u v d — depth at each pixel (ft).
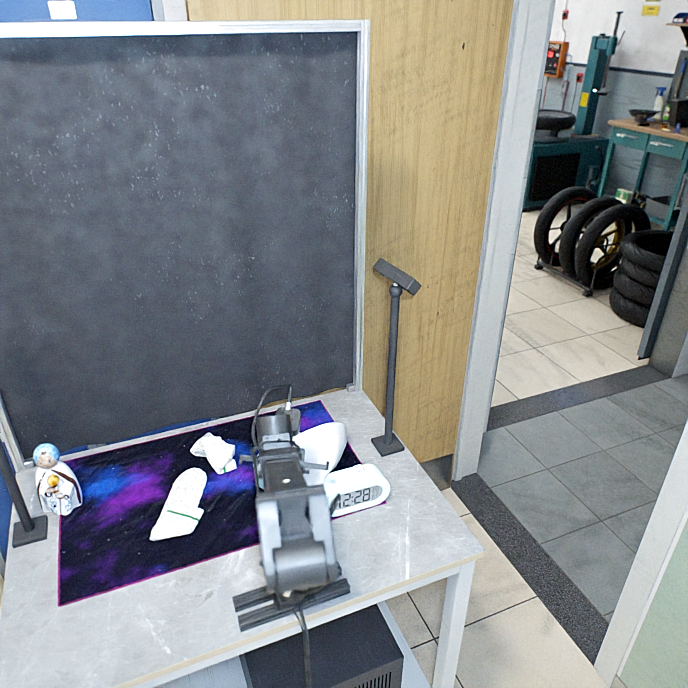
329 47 3.779
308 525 2.382
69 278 3.825
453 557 3.592
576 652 5.948
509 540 7.191
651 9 16.631
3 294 3.729
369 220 5.491
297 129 3.947
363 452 4.433
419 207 5.636
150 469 4.267
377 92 4.936
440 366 6.768
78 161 3.540
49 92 3.313
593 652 5.949
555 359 10.854
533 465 8.360
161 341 4.335
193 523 3.774
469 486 7.996
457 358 6.814
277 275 4.424
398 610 6.361
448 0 4.799
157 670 2.983
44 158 3.447
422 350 6.540
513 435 8.942
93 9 3.403
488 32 5.064
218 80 3.610
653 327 10.358
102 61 3.345
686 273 9.622
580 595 6.522
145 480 4.168
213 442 4.281
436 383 6.876
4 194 3.473
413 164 5.391
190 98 3.594
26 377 4.037
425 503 3.980
